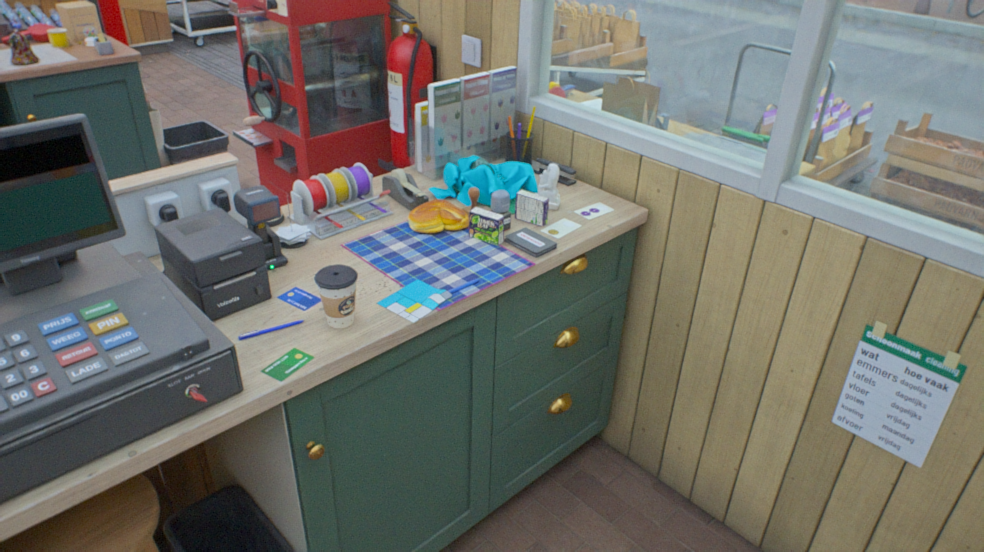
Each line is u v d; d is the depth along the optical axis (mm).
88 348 1103
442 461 1778
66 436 1042
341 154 2523
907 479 1668
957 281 1440
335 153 2503
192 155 3570
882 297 1563
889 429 1656
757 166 1741
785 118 1585
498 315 1681
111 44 3133
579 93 3013
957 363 1493
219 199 1617
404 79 2321
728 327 1896
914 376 1569
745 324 1852
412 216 1756
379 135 2606
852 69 6842
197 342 1156
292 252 1666
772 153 1636
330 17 2280
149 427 1134
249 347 1352
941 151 3584
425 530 1852
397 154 2475
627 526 2145
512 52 2129
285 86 2362
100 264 1297
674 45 7452
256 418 1492
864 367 1648
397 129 2423
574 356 2035
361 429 1512
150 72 6018
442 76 2413
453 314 1521
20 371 1057
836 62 7055
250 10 2283
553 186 1879
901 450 1652
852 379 1681
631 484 2287
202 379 1168
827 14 1462
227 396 1222
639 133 1916
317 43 2510
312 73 2454
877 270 1551
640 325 2129
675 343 2051
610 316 2074
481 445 1861
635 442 2326
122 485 1459
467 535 2098
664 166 1868
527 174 1967
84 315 1155
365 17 2524
